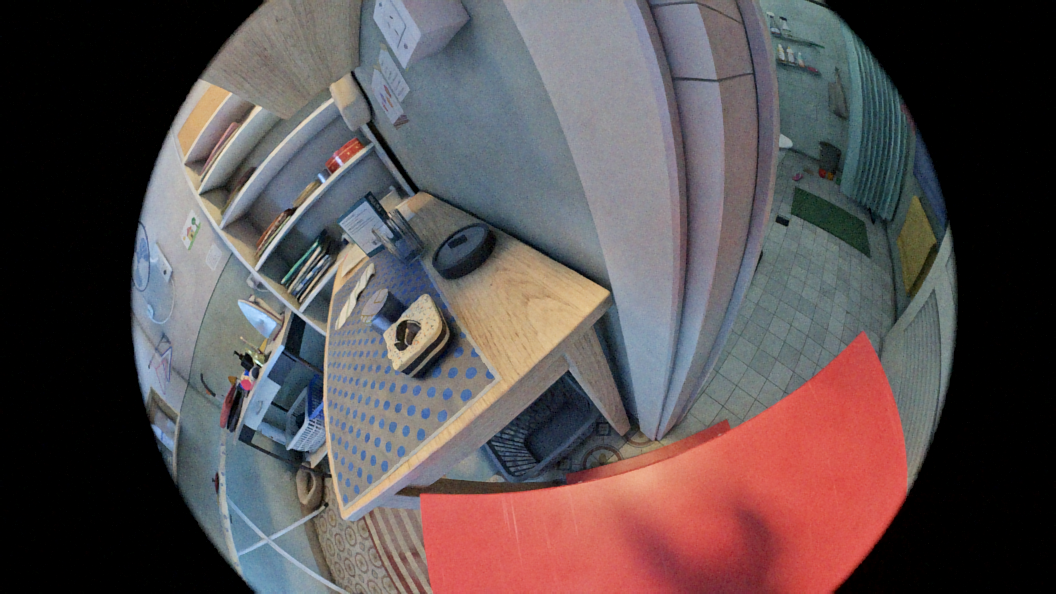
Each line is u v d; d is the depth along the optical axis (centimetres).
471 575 12.9
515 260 33.3
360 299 46.7
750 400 69.7
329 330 45.6
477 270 35.1
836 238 81.5
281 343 65.4
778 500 9.1
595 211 15.7
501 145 21.1
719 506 11.5
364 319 30.2
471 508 17.7
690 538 10.8
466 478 89.7
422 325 24.8
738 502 10.9
